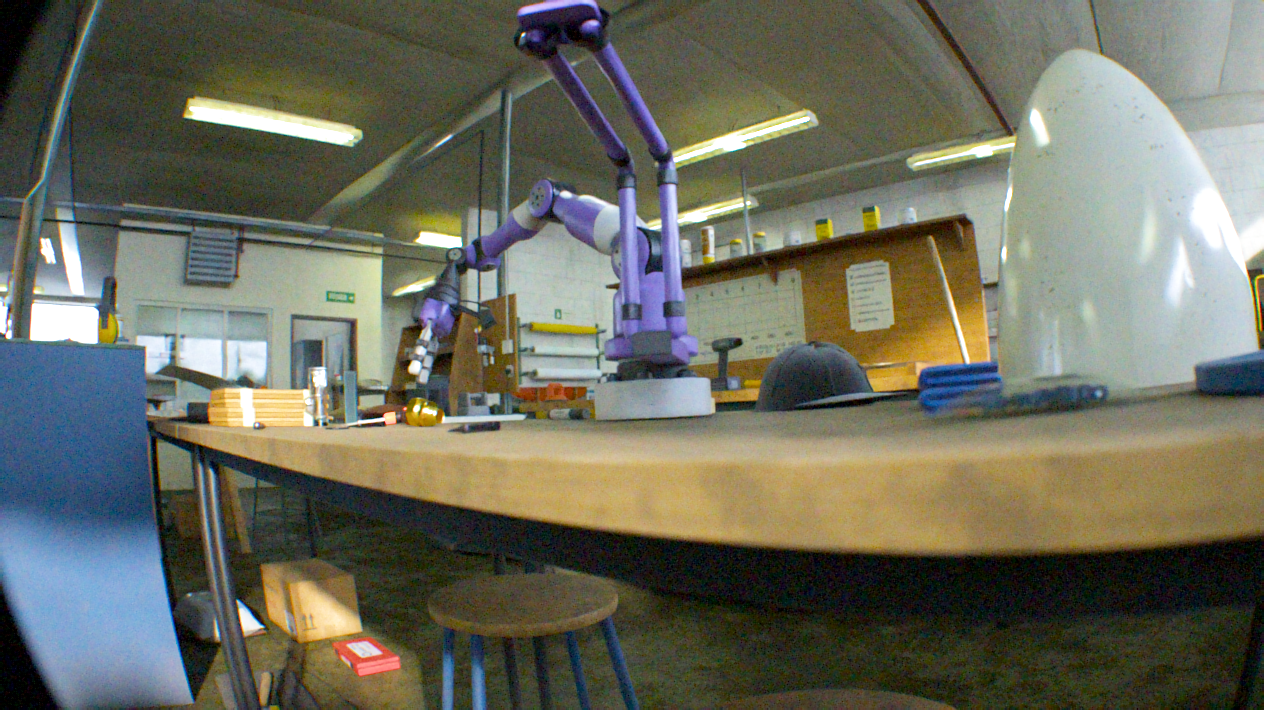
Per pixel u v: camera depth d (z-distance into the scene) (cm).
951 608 18.0
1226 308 38.9
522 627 89.5
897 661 172.2
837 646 192.5
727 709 59.3
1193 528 10.0
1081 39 368.7
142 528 120.3
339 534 397.4
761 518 17.0
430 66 408.9
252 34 312.7
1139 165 43.4
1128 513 11.0
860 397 80.6
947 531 13.8
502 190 450.3
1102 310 44.1
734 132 536.8
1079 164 47.2
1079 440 13.3
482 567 325.1
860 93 490.6
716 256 886.6
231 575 90.3
